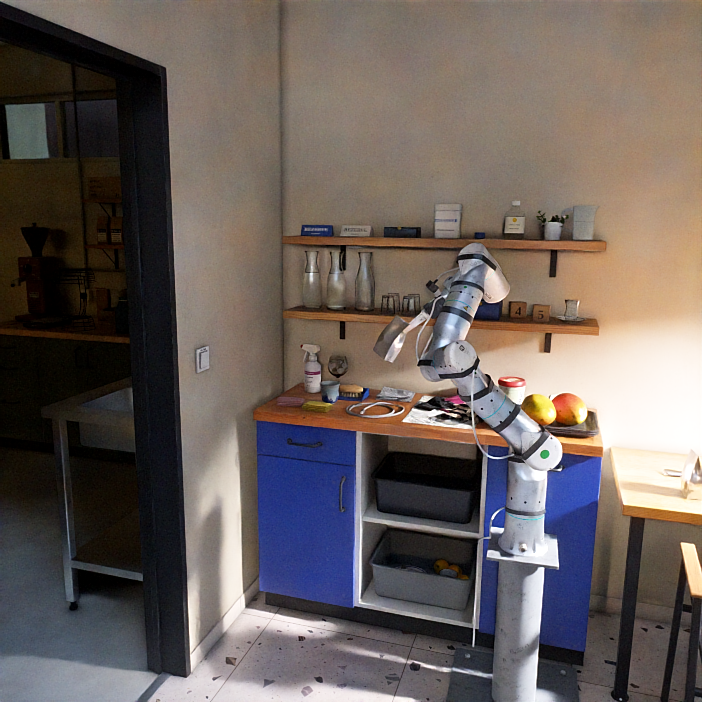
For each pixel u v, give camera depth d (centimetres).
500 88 258.7
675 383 258.9
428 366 201.1
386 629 269.5
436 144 269.7
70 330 445.8
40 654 251.6
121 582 302.3
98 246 465.6
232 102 244.7
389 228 262.1
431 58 264.3
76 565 274.2
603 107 249.1
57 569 312.9
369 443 265.8
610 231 256.1
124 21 183.2
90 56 177.0
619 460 254.1
